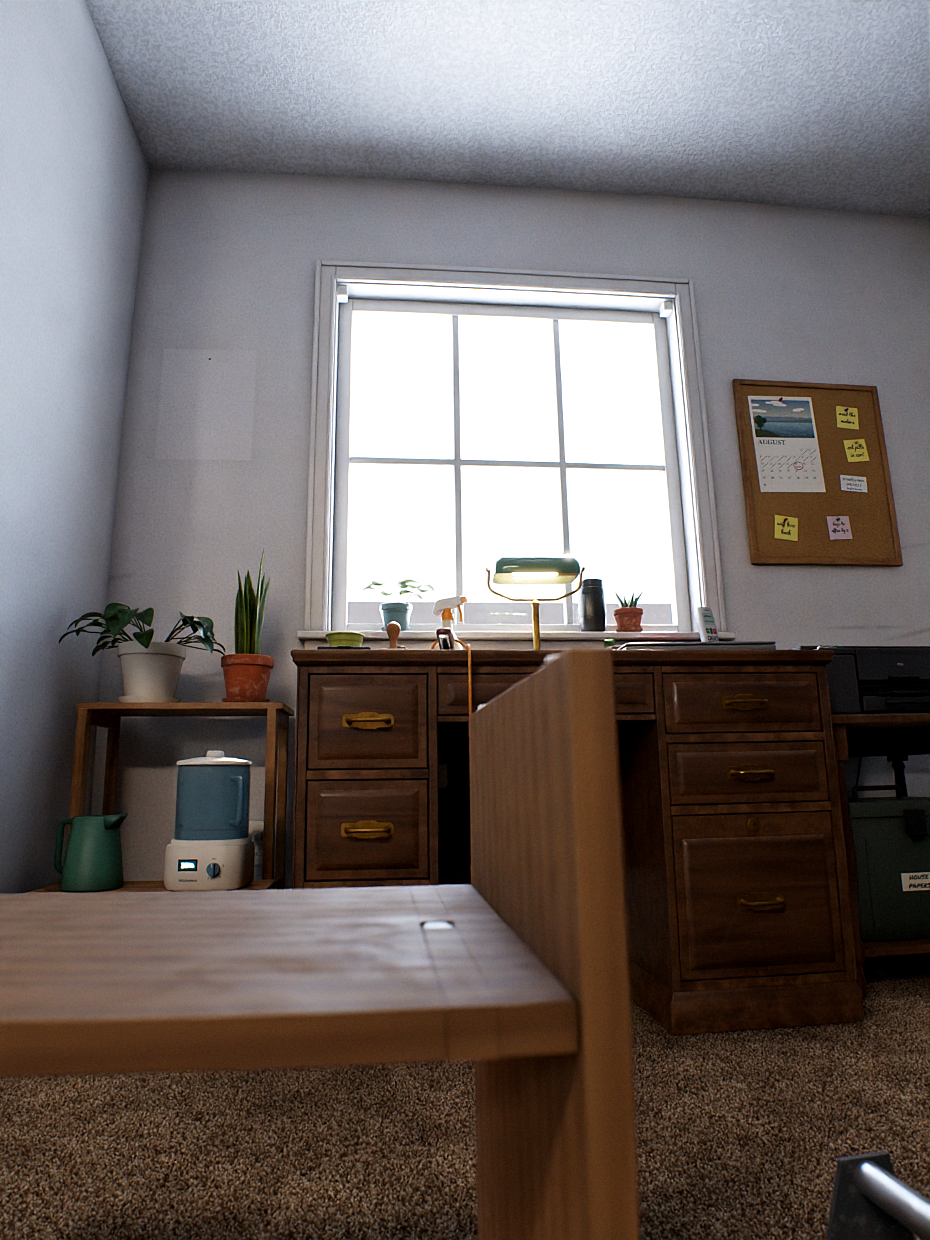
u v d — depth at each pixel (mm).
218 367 2259
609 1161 224
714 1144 988
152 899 447
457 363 2423
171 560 2126
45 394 1688
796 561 2286
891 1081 1162
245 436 2222
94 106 1915
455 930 351
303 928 358
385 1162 956
